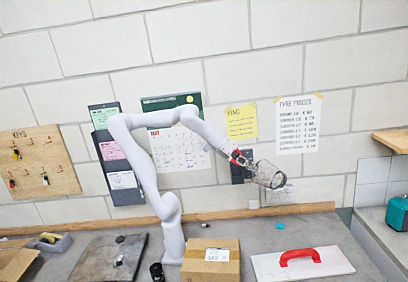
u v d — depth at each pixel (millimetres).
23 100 1206
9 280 1059
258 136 1202
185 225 1384
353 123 1150
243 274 1040
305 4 981
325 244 1122
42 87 1174
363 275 959
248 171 1250
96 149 1226
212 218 1386
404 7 964
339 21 996
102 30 1062
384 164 1208
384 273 1102
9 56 1129
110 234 1406
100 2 1021
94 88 1161
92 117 1208
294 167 1254
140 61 1101
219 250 1042
